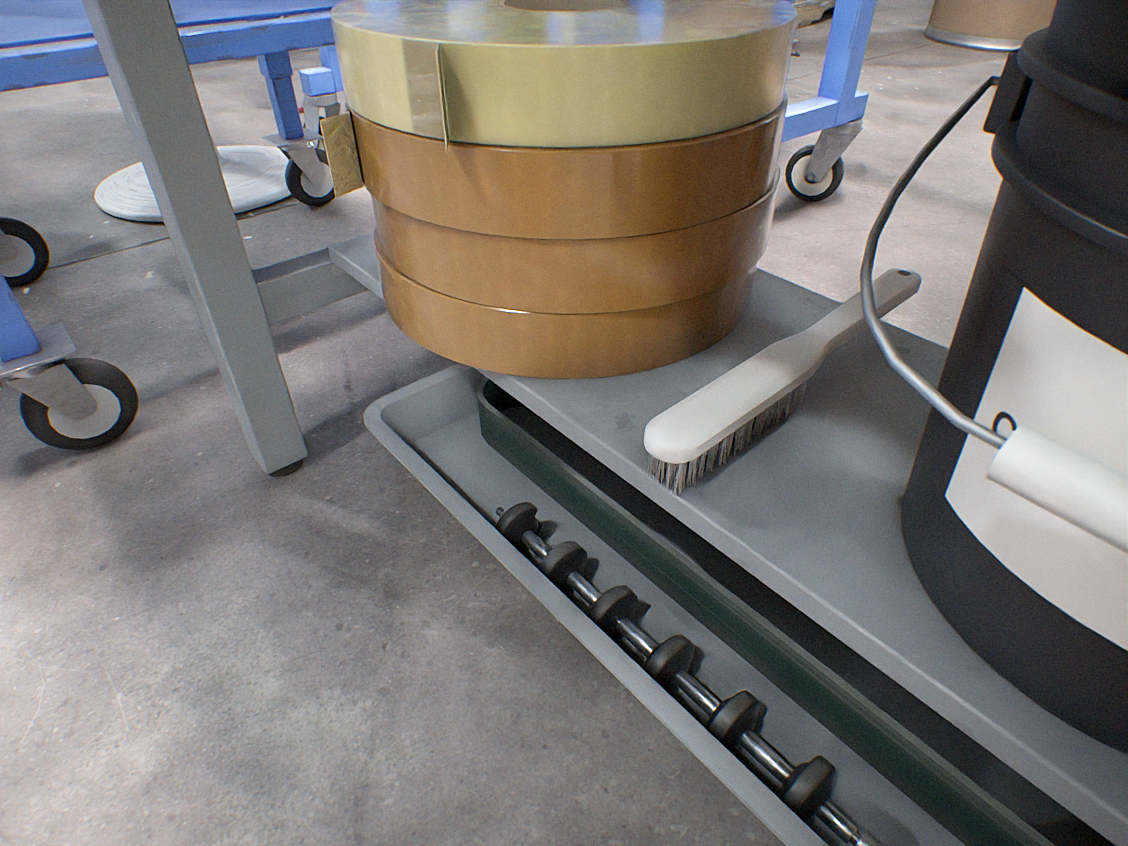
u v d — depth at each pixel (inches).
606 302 16.06
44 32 23.14
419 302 17.66
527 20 15.05
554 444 28.31
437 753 18.49
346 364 33.25
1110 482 6.76
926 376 17.50
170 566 23.53
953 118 10.66
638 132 13.94
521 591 22.71
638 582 22.79
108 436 28.22
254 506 25.78
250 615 21.97
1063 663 9.79
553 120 13.62
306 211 48.47
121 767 18.19
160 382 32.13
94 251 43.48
